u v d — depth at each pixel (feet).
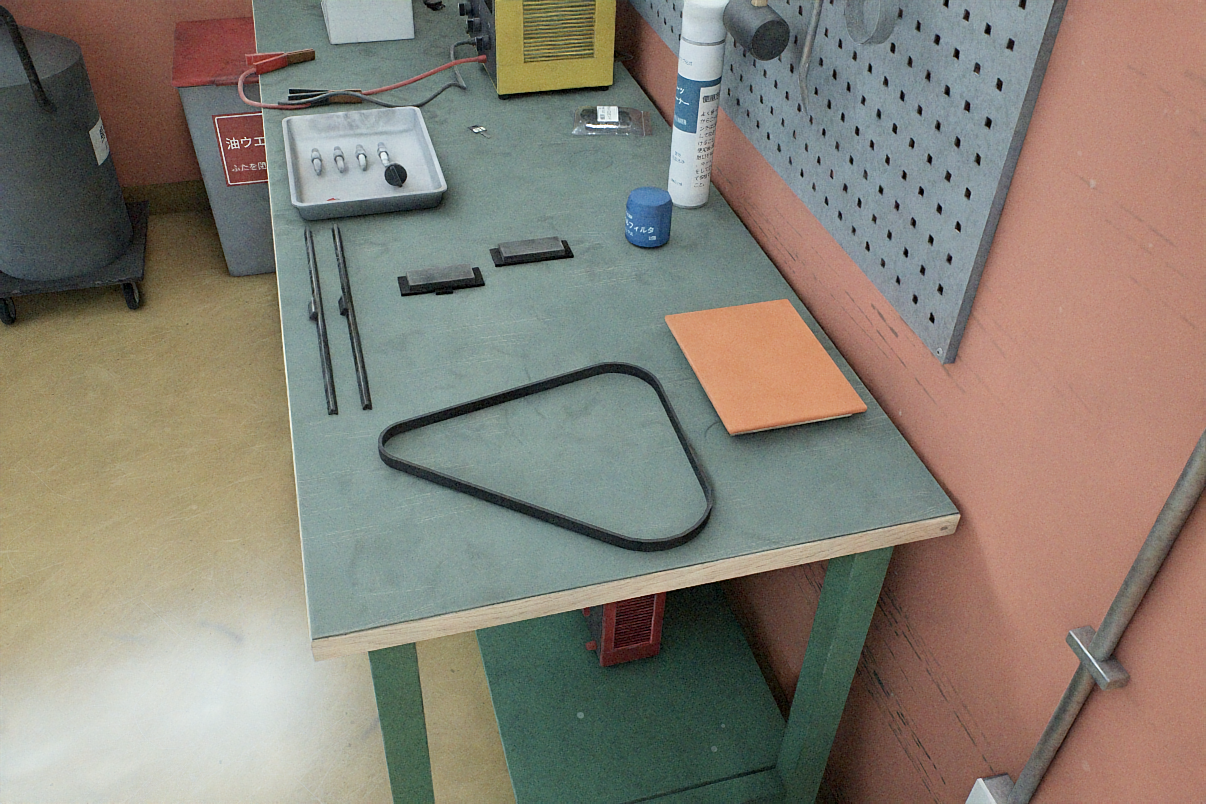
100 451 7.712
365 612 3.365
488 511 3.725
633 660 5.671
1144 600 3.016
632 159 5.838
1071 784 3.475
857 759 5.073
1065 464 3.262
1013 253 3.354
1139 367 2.899
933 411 3.951
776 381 4.209
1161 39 2.657
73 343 8.698
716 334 4.443
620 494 3.811
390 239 5.113
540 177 5.645
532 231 5.211
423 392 4.223
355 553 3.556
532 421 4.106
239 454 7.732
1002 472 3.587
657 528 3.686
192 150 10.020
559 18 6.149
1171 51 2.633
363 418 4.090
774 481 3.887
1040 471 3.387
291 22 7.264
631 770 5.169
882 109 3.894
